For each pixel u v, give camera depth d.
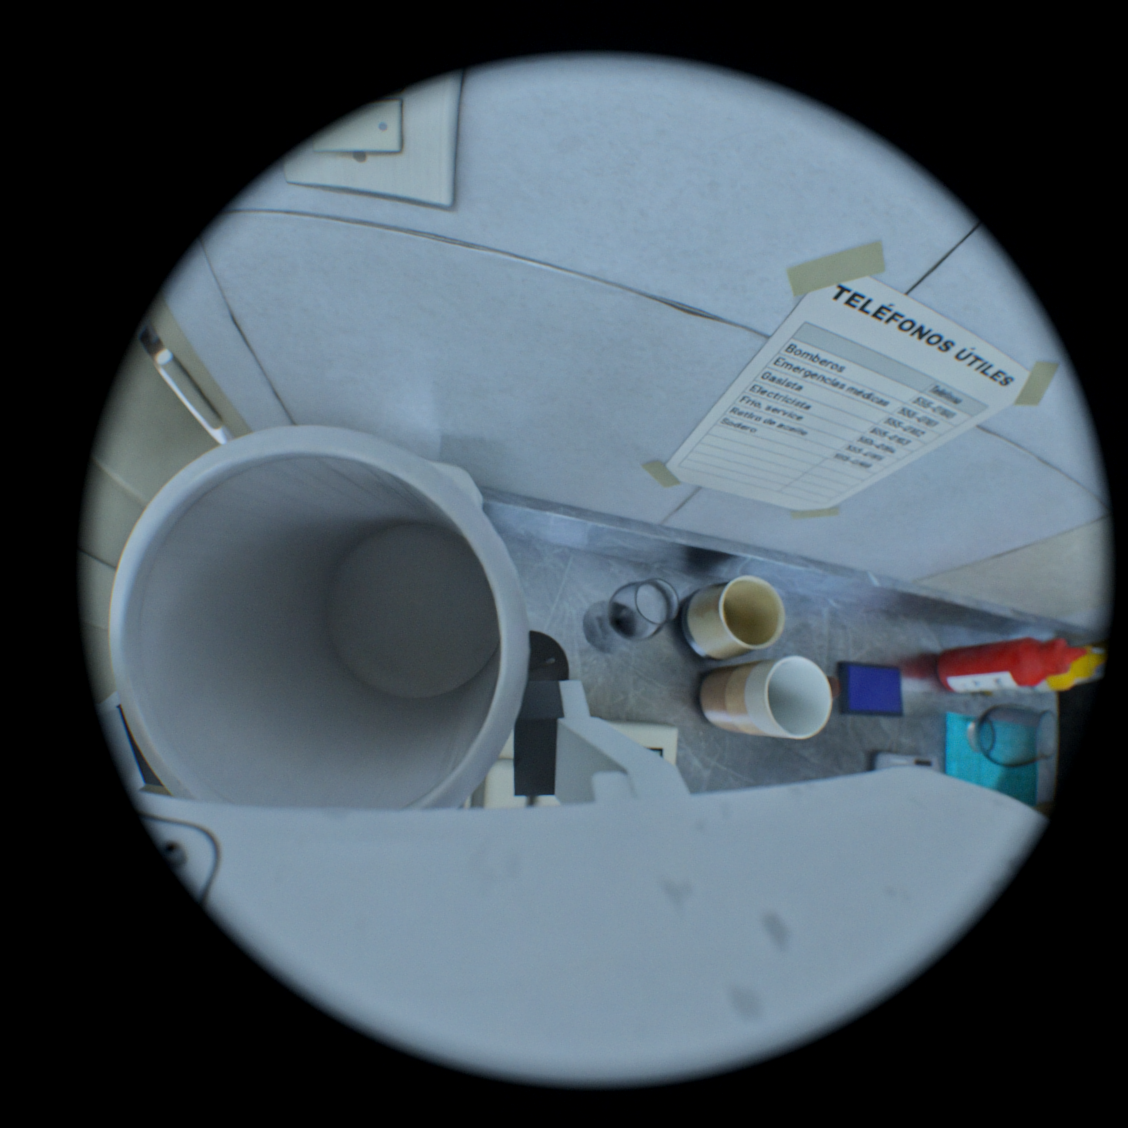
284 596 0.120
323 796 0.082
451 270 0.198
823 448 0.294
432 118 0.126
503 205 0.166
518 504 0.415
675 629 0.508
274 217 0.168
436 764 0.088
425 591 0.163
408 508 0.123
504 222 0.173
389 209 0.168
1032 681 0.469
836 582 0.506
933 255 0.156
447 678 0.163
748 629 0.508
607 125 0.133
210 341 0.248
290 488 0.087
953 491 0.319
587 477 0.373
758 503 0.382
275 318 0.230
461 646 0.164
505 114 0.131
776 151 0.133
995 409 0.229
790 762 0.501
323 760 0.096
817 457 0.305
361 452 0.070
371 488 0.098
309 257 0.192
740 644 0.426
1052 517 0.326
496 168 0.151
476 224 0.174
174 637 0.076
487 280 0.202
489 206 0.166
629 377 0.256
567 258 0.187
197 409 0.309
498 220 0.172
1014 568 0.435
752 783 0.483
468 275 0.200
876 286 0.176
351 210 0.168
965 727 0.576
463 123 0.134
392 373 0.272
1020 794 0.576
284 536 0.105
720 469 0.336
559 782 0.085
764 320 0.205
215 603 0.089
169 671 0.073
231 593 0.094
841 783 0.056
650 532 0.442
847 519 0.388
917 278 0.168
